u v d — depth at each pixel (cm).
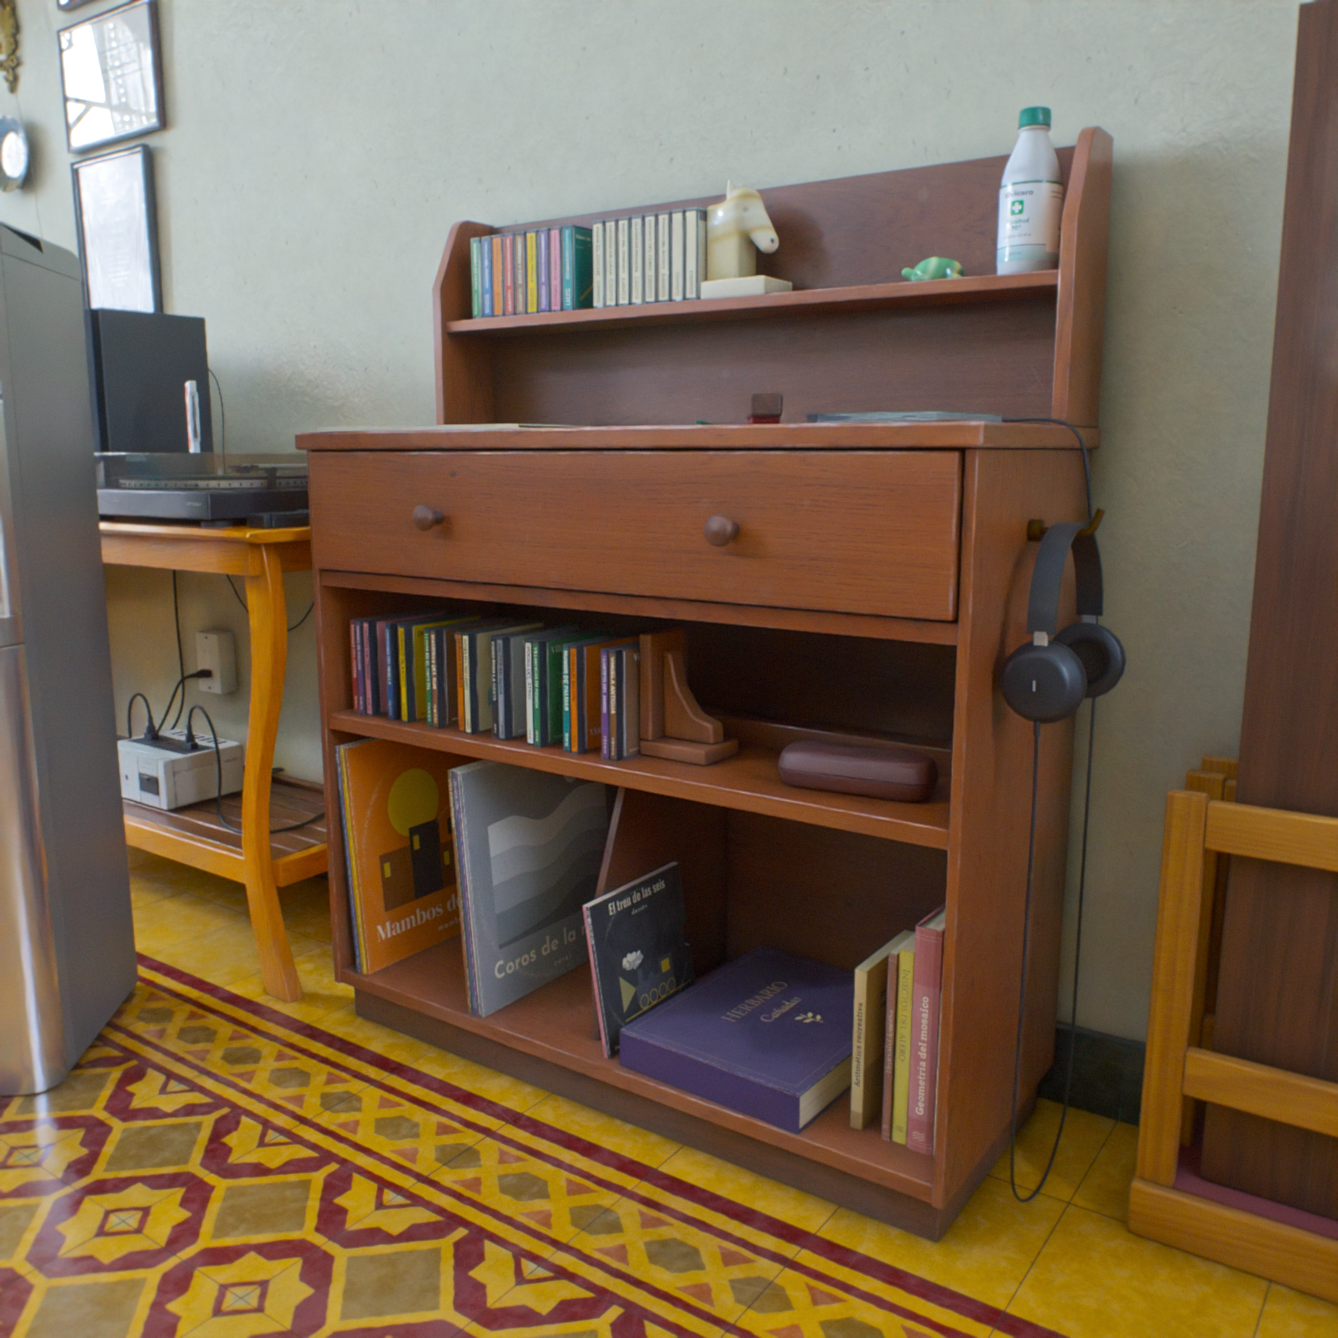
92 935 158.4
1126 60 123.8
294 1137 136.6
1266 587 107.0
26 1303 109.2
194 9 207.8
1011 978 124.8
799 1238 119.0
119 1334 105.4
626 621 168.4
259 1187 127.1
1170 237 124.0
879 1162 119.0
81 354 157.9
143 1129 137.9
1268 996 111.9
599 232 151.6
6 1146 134.2
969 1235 119.3
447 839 173.7
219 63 206.0
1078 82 126.9
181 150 215.4
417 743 148.1
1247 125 118.4
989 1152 128.9
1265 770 109.2
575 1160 132.3
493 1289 111.6
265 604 159.6
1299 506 104.5
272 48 197.8
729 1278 113.1
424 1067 152.3
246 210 207.4
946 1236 119.2
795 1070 128.2
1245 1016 113.3
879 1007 125.3
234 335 214.2
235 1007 168.8
